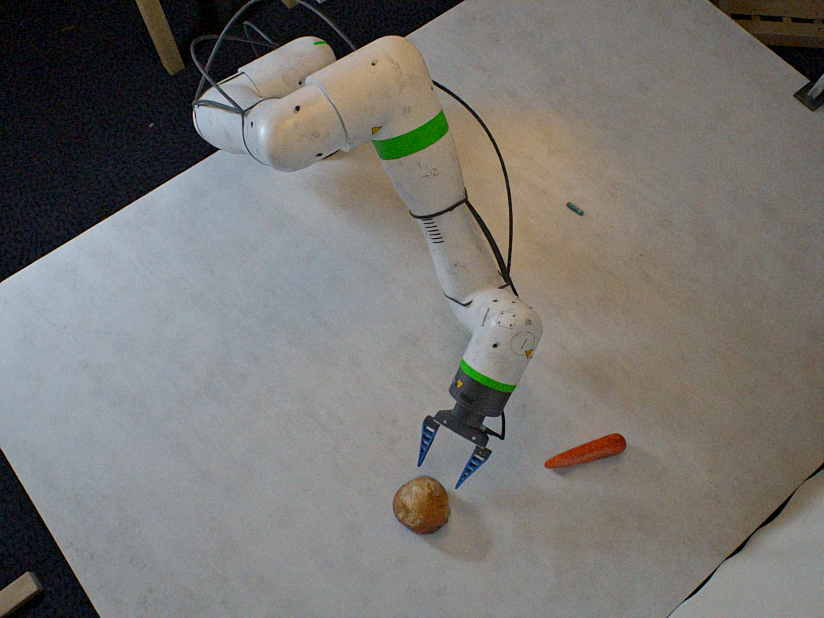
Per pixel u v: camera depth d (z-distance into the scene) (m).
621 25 1.754
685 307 1.463
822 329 1.449
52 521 1.281
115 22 2.749
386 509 1.298
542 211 1.546
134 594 1.236
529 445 1.347
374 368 1.402
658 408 1.379
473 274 1.220
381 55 1.041
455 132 1.624
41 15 2.756
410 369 1.402
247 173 1.572
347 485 1.313
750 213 1.552
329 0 2.810
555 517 1.297
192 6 2.786
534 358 1.415
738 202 1.562
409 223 1.530
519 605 1.239
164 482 1.311
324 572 1.255
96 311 1.440
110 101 2.604
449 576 1.255
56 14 2.759
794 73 1.703
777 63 1.715
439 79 1.682
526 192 1.564
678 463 1.339
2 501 2.052
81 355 1.403
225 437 1.345
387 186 1.565
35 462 1.321
